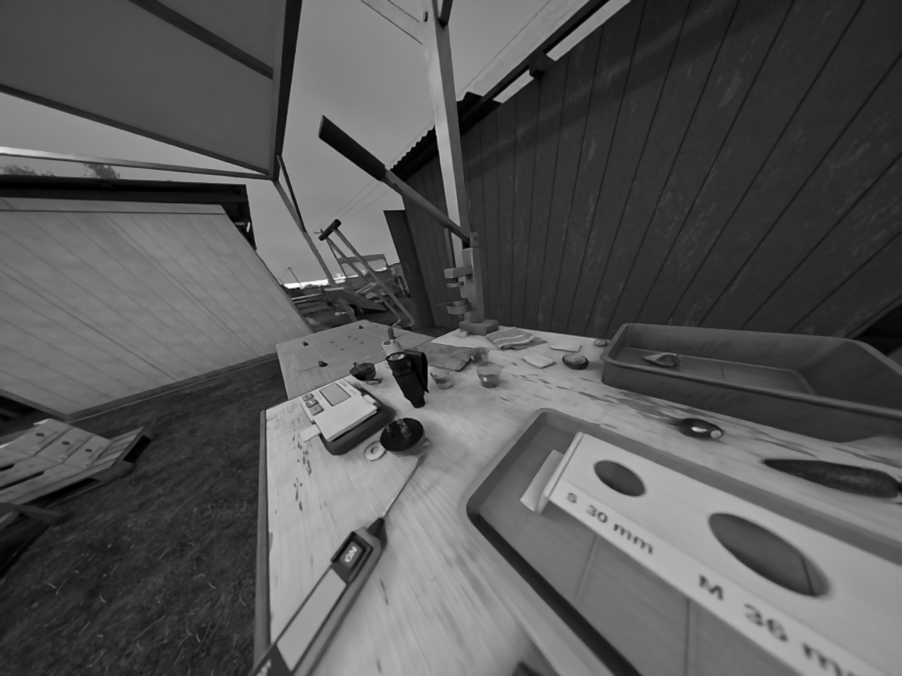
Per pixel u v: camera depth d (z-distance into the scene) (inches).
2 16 25.85
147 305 80.94
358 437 11.01
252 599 25.16
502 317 82.71
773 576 5.10
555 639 4.80
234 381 92.66
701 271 39.77
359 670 4.81
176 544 32.33
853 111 24.50
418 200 14.38
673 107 32.15
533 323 73.96
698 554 4.12
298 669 4.65
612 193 42.01
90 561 31.95
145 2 23.84
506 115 46.45
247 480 41.60
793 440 8.12
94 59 30.59
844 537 5.20
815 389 9.89
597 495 5.33
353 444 10.93
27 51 29.61
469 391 14.45
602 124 37.85
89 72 32.37
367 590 6.02
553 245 54.97
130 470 48.67
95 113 39.85
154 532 34.61
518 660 4.62
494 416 11.81
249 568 28.07
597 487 5.50
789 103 26.54
